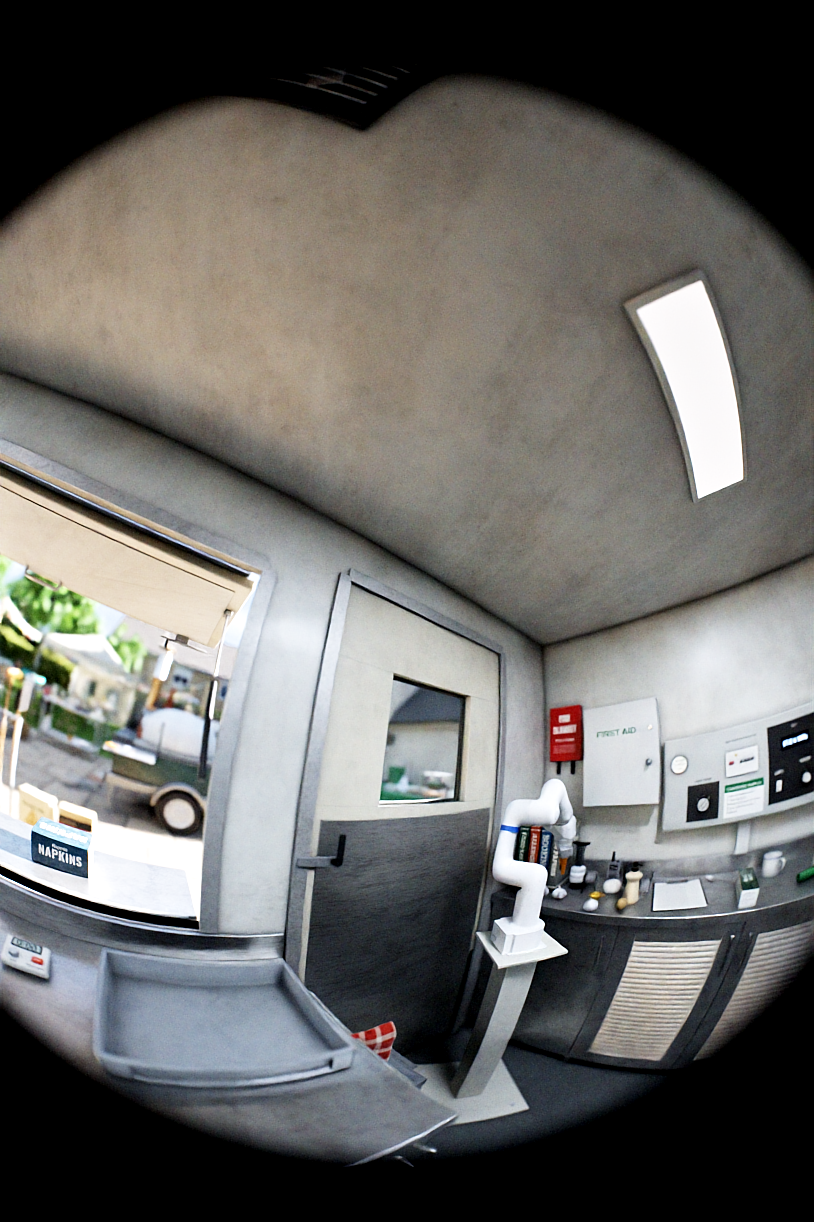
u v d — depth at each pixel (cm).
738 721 69.8
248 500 79.5
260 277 32.2
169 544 68.8
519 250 24.6
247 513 78.3
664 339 27.7
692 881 51.2
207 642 117.6
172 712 355.0
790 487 35.6
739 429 33.6
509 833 75.0
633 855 83.5
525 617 142.4
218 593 83.0
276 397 58.4
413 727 949.4
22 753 212.5
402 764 844.5
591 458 61.5
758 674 67.2
